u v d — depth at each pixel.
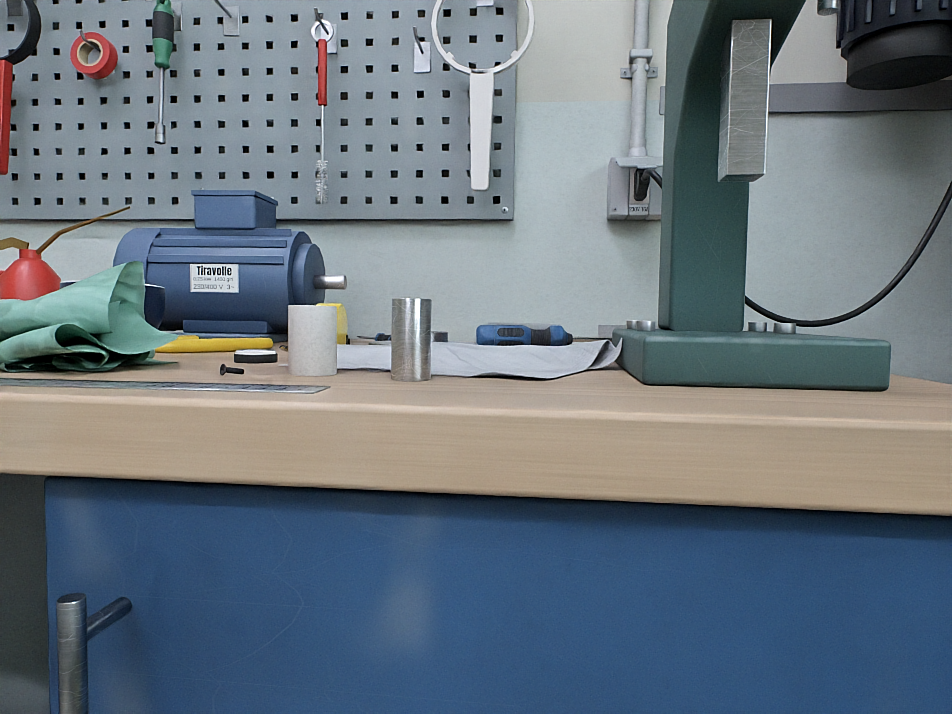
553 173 0.990
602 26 0.970
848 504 0.284
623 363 0.512
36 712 1.137
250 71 1.013
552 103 0.984
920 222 0.939
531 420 0.297
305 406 0.308
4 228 1.091
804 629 0.313
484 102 0.942
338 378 0.420
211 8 1.013
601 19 0.970
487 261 1.008
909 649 0.309
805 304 0.962
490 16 0.969
